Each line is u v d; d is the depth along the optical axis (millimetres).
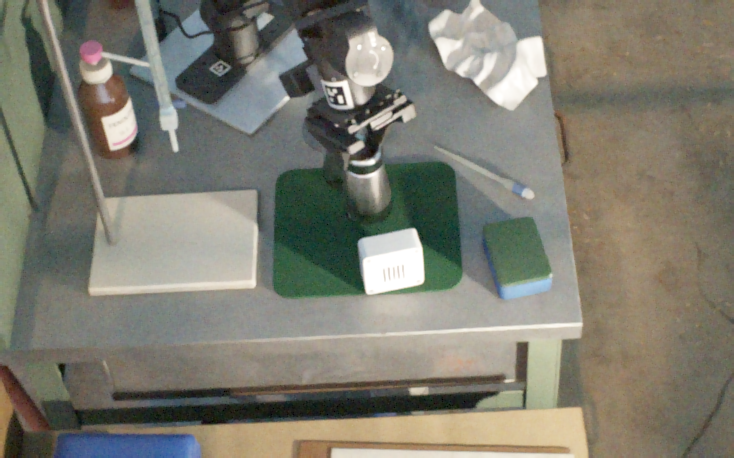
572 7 3319
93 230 1864
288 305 1768
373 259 1717
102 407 2707
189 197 1870
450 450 1736
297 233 1834
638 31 3256
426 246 1808
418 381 1872
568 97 3138
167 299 1785
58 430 1925
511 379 1872
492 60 1965
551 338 1746
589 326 2754
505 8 2079
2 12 1790
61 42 2095
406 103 1694
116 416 1908
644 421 2614
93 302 1790
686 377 2667
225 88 1987
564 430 1747
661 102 3112
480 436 1750
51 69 2029
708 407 2623
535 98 1962
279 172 1906
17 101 1843
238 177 1905
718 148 3019
